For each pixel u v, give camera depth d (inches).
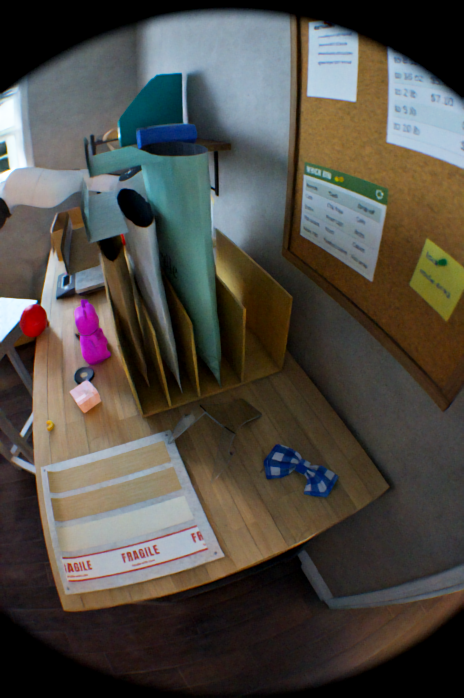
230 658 30.86
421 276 13.55
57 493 19.02
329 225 19.14
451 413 13.99
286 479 20.80
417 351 15.32
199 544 17.19
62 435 23.01
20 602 32.70
